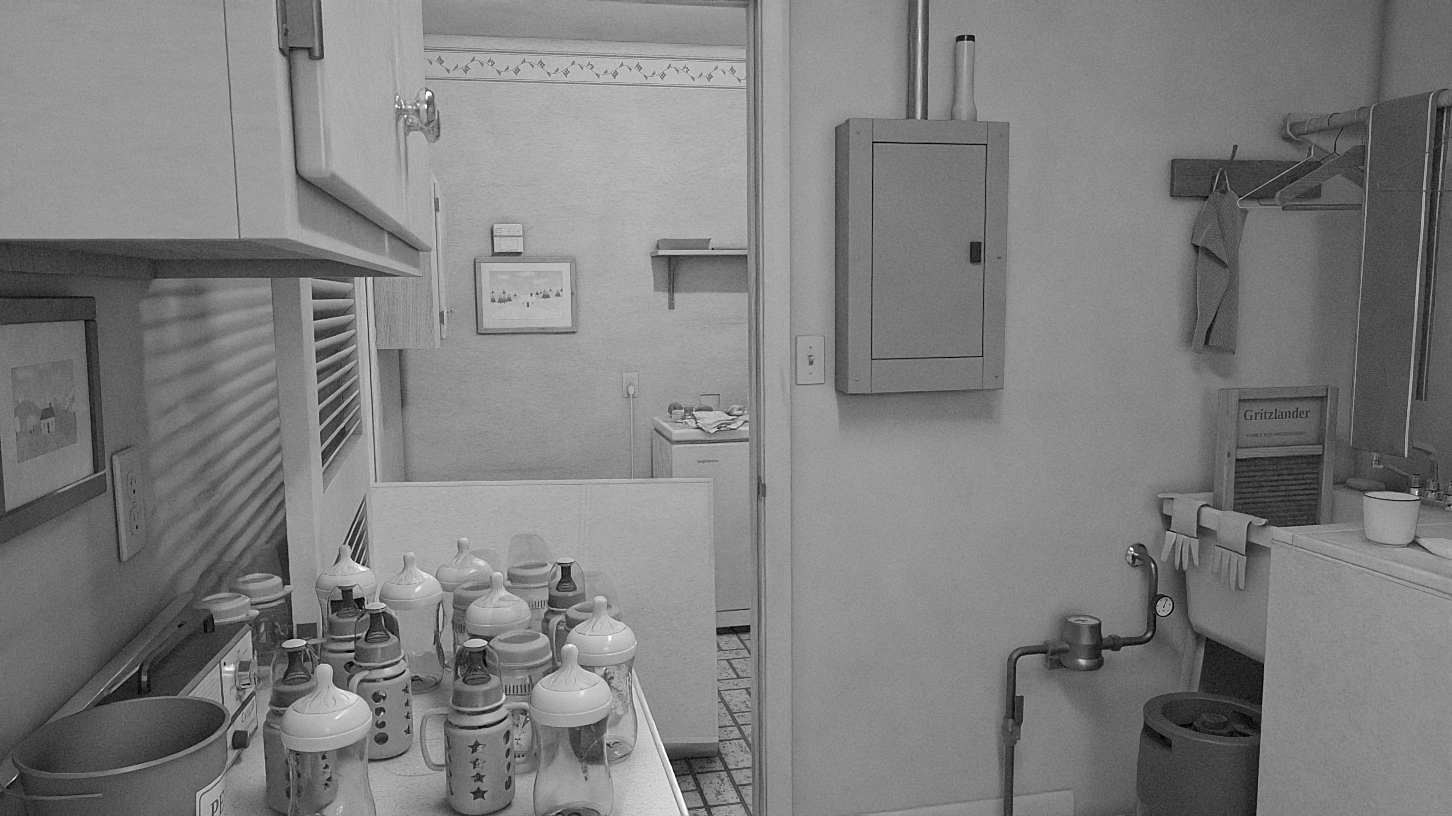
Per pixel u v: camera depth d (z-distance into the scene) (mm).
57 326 929
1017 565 2629
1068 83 2505
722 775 3034
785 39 2335
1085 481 2641
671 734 2846
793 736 2555
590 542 3057
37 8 419
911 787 2639
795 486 2480
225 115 438
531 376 4588
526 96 4445
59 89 424
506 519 3080
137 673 920
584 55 4474
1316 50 2635
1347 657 1847
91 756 860
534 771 1030
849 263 2318
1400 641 1737
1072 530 2650
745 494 4209
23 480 857
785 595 2491
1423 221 2226
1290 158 2656
